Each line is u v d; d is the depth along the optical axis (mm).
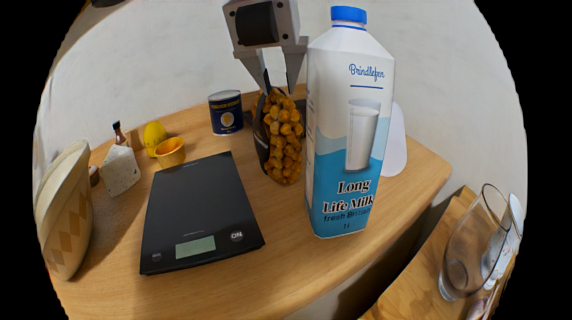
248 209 258
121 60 336
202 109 511
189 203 269
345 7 128
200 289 185
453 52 241
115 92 367
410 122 440
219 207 262
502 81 115
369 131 167
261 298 180
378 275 410
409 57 370
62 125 267
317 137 186
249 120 501
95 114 350
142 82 403
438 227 215
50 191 163
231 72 518
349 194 201
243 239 221
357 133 167
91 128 356
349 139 169
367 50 134
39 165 186
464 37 186
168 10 341
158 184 307
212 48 460
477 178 271
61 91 214
